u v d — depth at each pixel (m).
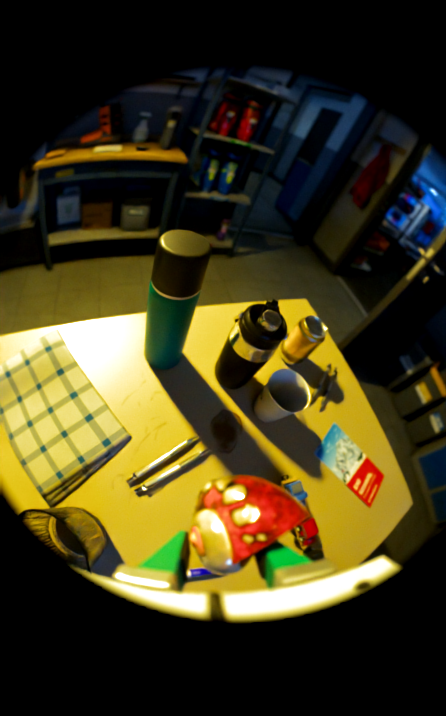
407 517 1.100
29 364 0.310
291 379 0.428
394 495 0.421
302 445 0.438
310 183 2.520
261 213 2.909
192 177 1.501
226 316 0.565
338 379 0.574
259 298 1.824
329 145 2.075
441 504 1.057
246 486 0.118
